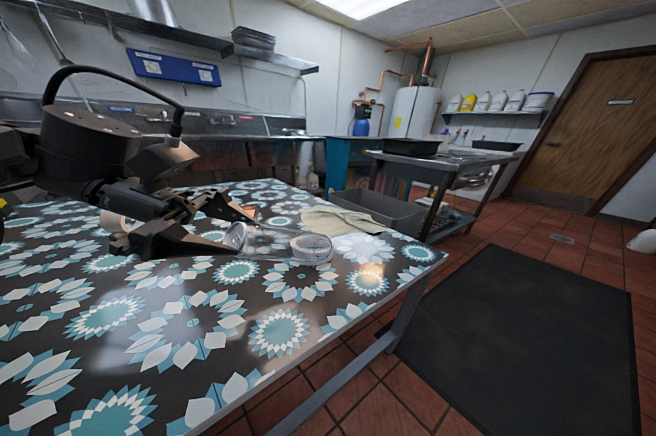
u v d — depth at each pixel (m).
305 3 2.024
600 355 0.930
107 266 0.443
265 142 1.936
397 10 2.062
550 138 2.698
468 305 1.160
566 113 2.528
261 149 1.946
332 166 1.915
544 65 2.479
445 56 3.162
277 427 0.523
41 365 0.266
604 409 0.744
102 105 1.628
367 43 2.745
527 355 0.912
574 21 2.076
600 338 1.011
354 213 0.747
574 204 2.741
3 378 0.251
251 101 2.279
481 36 2.504
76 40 1.458
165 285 0.402
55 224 0.594
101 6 1.451
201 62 1.818
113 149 0.204
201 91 1.990
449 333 0.992
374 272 0.472
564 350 0.943
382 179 2.528
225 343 0.304
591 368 0.875
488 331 1.013
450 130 3.456
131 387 0.249
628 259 1.720
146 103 1.795
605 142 2.390
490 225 2.220
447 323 1.043
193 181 2.327
